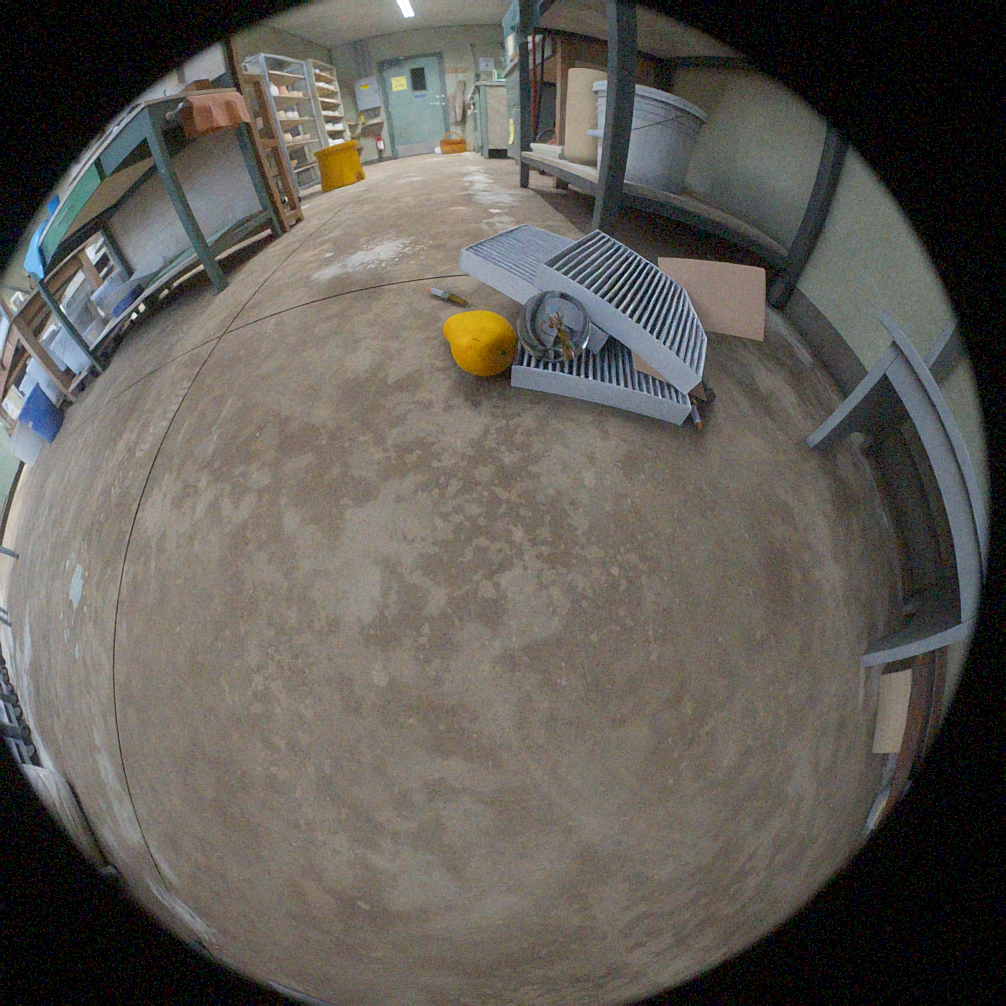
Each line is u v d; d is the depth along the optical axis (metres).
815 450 0.269
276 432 0.316
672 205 0.328
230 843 0.117
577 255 0.277
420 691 0.203
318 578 0.243
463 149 2.519
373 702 0.199
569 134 0.391
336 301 0.440
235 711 0.190
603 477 0.268
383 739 0.187
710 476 0.262
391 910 0.103
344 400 0.327
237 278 0.643
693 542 0.236
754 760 0.137
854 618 0.164
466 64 1.290
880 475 0.239
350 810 0.157
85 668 0.176
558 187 0.871
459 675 0.207
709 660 0.191
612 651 0.206
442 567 0.242
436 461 0.284
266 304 0.486
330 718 0.193
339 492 0.276
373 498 0.271
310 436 0.308
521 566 0.239
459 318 0.301
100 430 0.421
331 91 1.175
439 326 0.375
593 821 0.145
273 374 0.366
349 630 0.224
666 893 0.084
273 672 0.208
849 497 0.232
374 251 0.541
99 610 0.222
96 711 0.149
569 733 0.182
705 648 0.196
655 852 0.117
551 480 0.269
